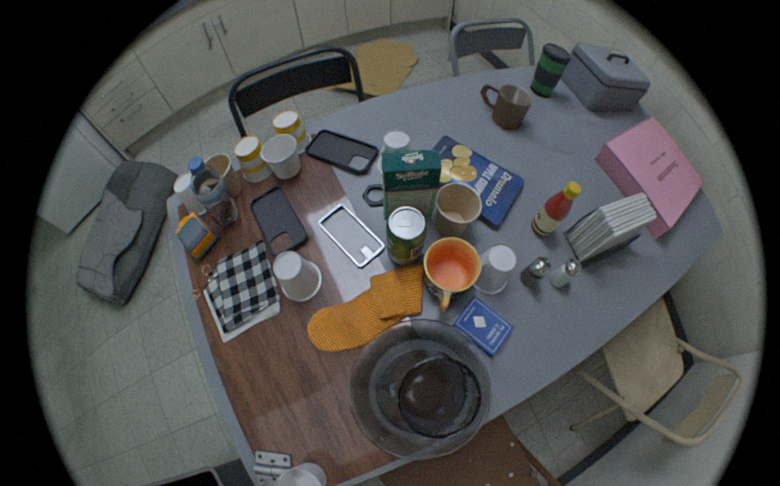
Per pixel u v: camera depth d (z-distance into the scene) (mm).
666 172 627
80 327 1334
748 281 728
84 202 1374
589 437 1241
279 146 647
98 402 1239
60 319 1341
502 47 952
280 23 1308
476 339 586
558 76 652
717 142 643
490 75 768
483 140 706
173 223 661
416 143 701
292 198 666
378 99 735
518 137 712
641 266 641
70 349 1300
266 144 616
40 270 1427
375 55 1721
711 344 1051
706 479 494
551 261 640
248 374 585
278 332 603
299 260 544
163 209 1407
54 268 1427
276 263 543
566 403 1281
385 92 1644
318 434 562
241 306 600
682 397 1040
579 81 707
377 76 1681
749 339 770
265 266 611
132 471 1163
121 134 1322
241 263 625
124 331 1337
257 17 1186
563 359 595
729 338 912
